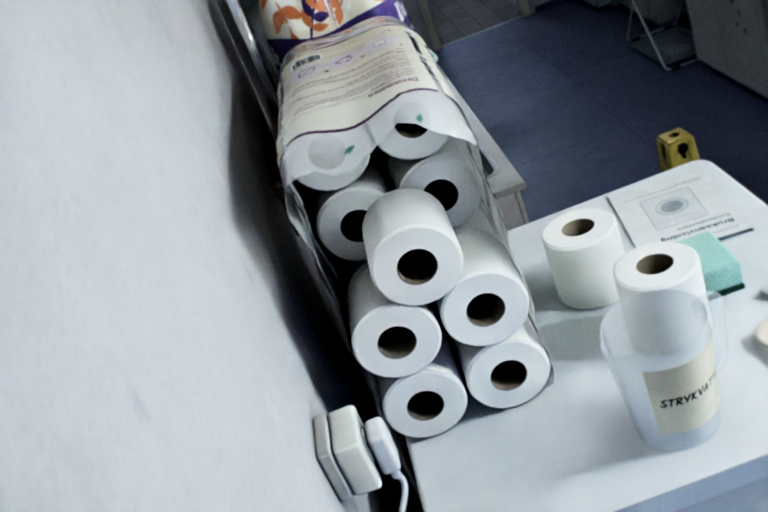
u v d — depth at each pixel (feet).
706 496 2.771
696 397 2.732
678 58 19.851
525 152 18.394
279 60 4.126
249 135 4.051
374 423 2.876
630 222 4.114
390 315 3.031
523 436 3.169
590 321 3.605
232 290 2.533
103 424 1.337
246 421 2.141
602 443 3.006
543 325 3.692
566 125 18.843
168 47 2.961
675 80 18.915
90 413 1.307
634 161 16.457
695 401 2.739
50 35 1.788
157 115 2.444
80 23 2.034
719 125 16.518
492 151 11.756
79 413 1.271
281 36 4.033
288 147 2.928
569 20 24.773
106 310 1.528
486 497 2.978
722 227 3.822
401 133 3.124
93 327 1.443
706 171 4.294
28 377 1.162
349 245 3.277
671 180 4.310
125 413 1.436
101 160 1.813
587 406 3.187
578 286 3.618
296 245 4.189
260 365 2.515
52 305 1.321
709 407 2.787
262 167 4.070
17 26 1.618
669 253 3.255
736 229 3.774
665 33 21.371
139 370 1.573
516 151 18.585
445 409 3.263
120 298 1.619
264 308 2.882
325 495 2.688
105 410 1.364
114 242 1.703
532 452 3.085
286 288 3.450
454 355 3.727
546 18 25.634
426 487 3.117
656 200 4.200
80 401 1.289
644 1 21.751
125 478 1.338
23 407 1.119
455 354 3.731
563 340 3.560
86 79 1.919
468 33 26.963
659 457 2.863
